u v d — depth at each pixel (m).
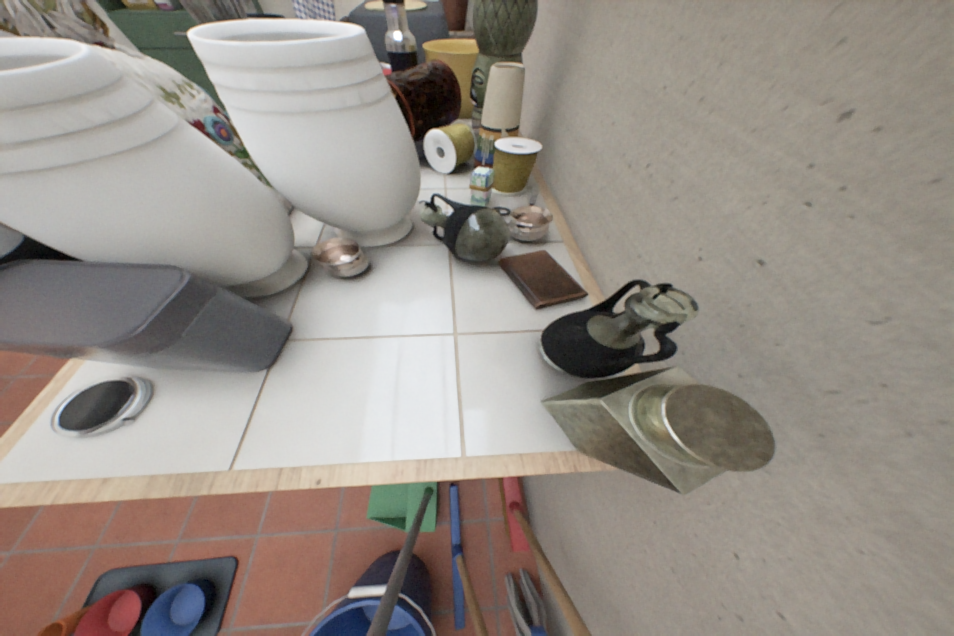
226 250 0.192
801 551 0.134
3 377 0.950
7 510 0.727
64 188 0.130
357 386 0.222
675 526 0.215
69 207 0.136
